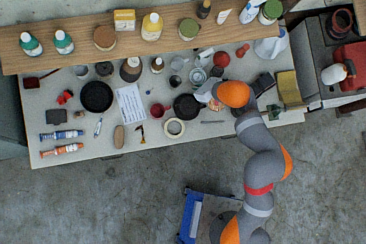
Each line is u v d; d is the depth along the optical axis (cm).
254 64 271.6
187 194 328.2
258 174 197.9
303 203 359.7
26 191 332.4
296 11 270.1
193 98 256.6
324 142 367.3
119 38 208.4
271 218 355.0
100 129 255.4
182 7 214.0
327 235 359.7
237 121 213.0
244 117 211.1
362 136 372.2
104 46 199.3
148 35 200.6
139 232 340.3
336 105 335.8
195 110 255.2
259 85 265.0
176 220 344.9
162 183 346.3
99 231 336.5
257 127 208.4
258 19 217.7
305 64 278.3
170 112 261.7
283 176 203.1
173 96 262.9
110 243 336.6
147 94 260.8
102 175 340.9
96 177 340.1
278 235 354.4
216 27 215.3
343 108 362.5
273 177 200.2
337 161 366.8
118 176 342.4
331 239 359.8
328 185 364.0
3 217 328.4
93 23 207.5
